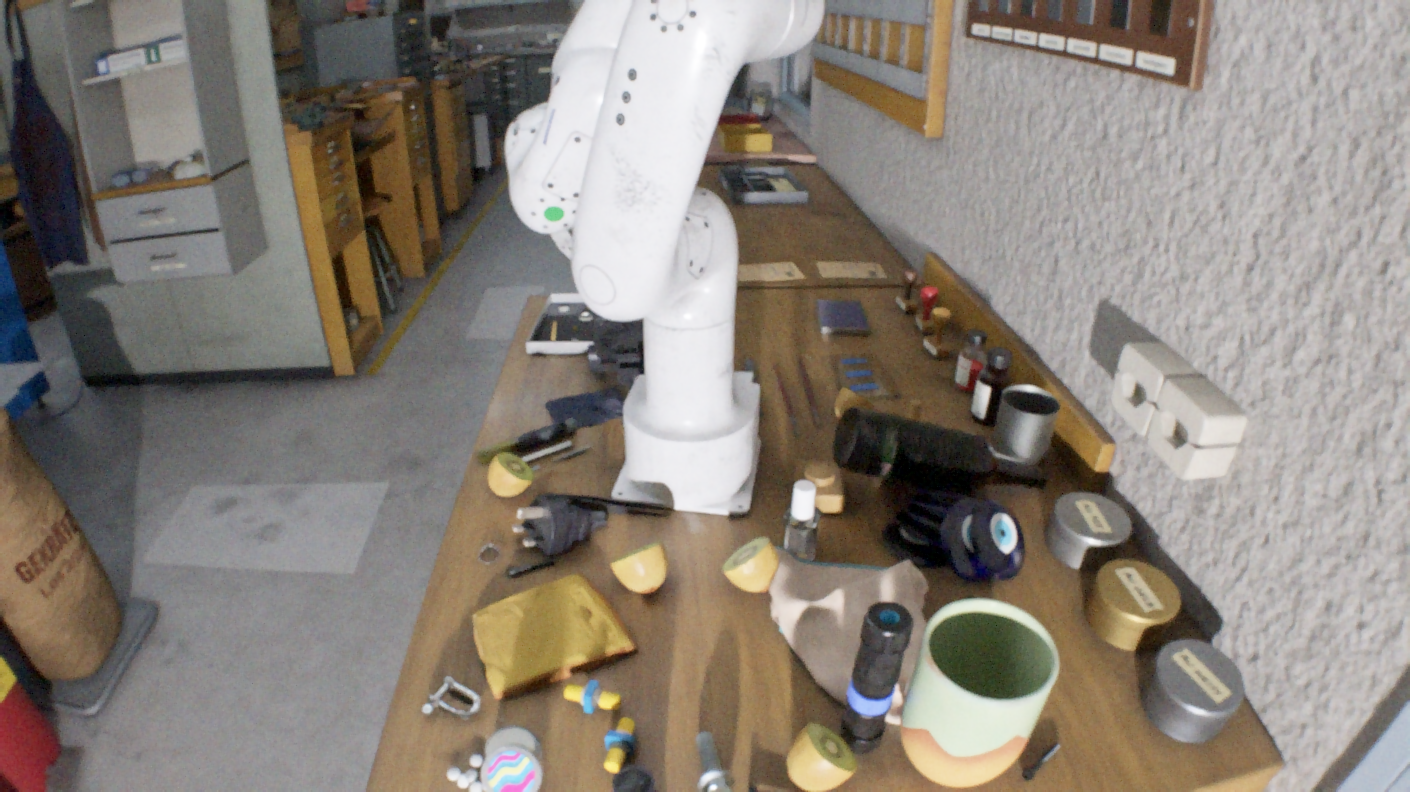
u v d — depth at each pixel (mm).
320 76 3657
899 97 1195
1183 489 565
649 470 686
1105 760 433
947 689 382
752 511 692
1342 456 384
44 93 2185
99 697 1408
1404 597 318
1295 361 430
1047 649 401
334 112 2812
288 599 1780
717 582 610
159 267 2282
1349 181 362
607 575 619
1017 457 716
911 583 568
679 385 654
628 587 606
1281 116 418
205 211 2199
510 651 532
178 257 2270
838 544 648
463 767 452
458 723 484
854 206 1603
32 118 2175
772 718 489
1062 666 510
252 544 1963
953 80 1029
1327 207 386
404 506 2136
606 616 567
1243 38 442
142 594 1753
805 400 869
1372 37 315
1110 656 513
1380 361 349
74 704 1381
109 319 2665
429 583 608
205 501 2132
